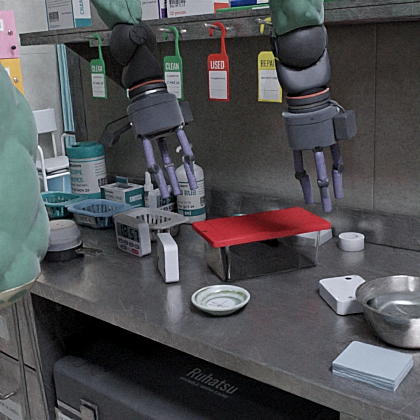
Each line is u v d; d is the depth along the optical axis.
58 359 1.284
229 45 1.379
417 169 1.155
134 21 0.909
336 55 1.210
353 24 1.145
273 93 1.011
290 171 1.352
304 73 0.829
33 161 0.643
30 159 0.620
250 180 1.433
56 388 1.224
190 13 1.225
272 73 1.003
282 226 1.096
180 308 0.980
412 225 1.172
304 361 0.794
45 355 1.256
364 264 1.127
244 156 1.428
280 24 0.784
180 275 1.123
